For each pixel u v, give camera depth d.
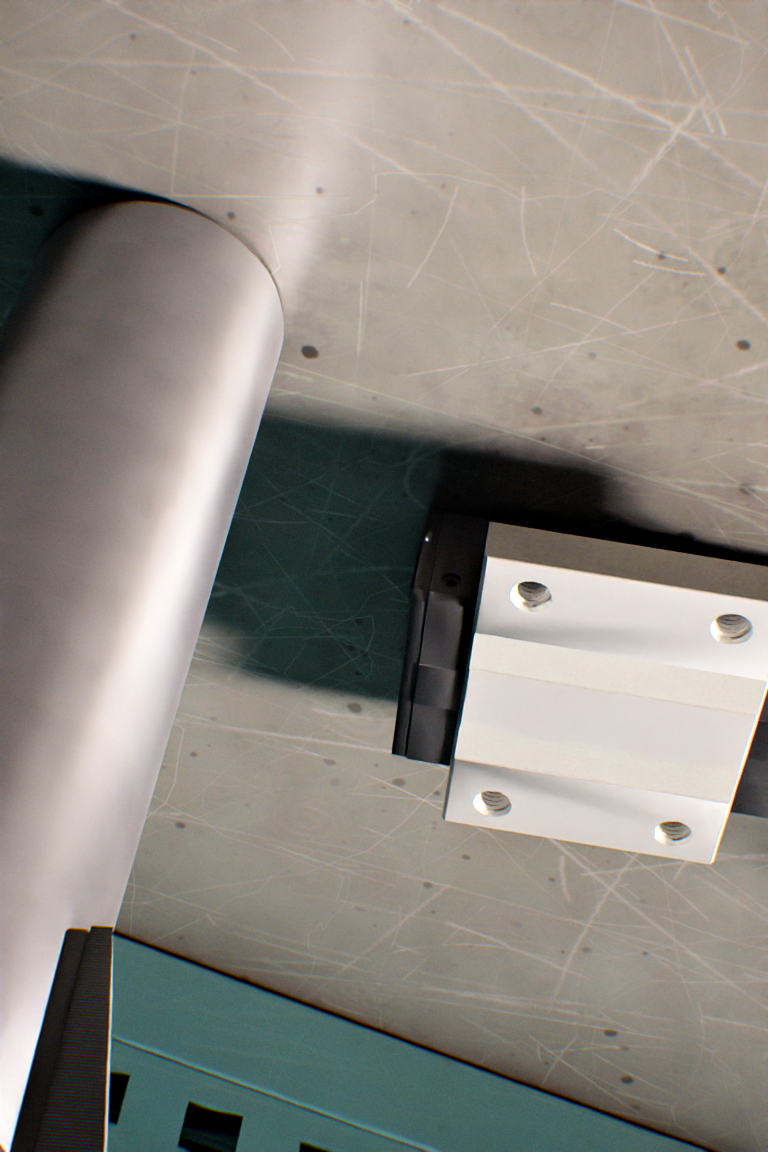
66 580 0.202
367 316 0.260
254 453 0.278
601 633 0.264
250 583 0.295
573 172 0.241
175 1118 0.336
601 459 0.270
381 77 0.237
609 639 0.265
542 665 0.270
